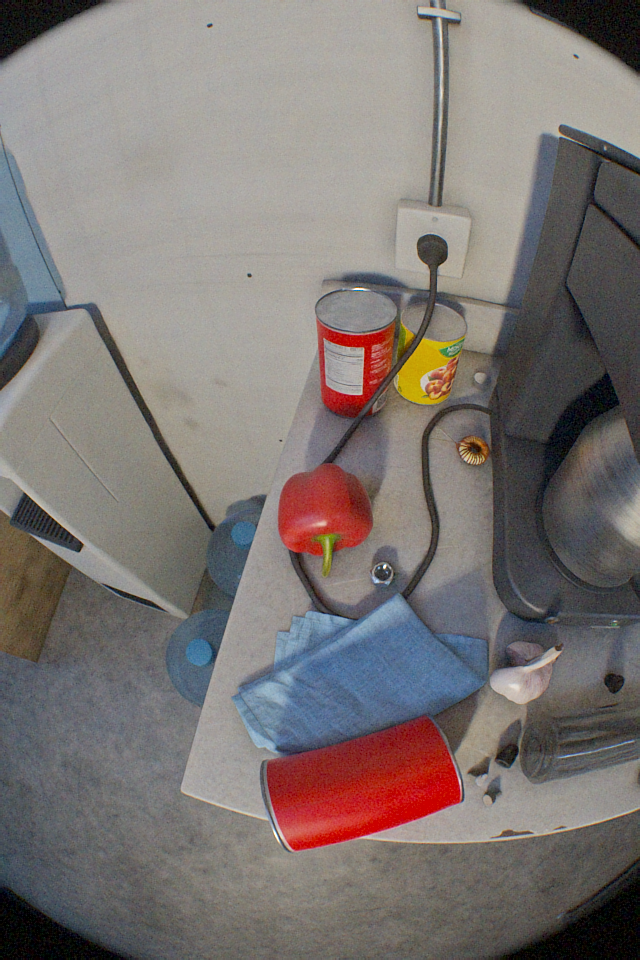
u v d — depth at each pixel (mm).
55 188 399
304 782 204
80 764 928
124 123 315
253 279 530
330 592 354
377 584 349
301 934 561
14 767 870
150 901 613
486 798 228
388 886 684
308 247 468
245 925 585
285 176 383
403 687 289
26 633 1086
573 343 266
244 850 790
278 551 379
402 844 780
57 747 953
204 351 678
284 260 493
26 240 486
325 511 310
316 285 519
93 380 642
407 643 315
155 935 482
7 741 930
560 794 217
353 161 351
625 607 273
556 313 253
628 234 135
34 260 528
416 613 337
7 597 1003
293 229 448
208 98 291
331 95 279
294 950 500
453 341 387
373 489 410
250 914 622
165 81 263
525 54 157
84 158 358
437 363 412
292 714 283
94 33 153
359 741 235
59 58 176
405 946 477
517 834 203
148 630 1218
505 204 344
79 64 204
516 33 131
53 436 566
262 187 400
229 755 274
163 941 463
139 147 352
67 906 467
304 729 273
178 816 853
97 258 524
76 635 1202
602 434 242
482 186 335
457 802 192
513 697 260
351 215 415
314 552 357
